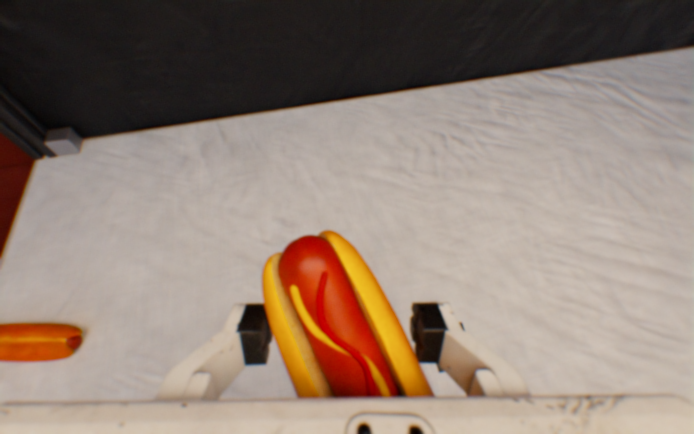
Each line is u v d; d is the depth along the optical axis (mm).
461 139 646
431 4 582
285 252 120
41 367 420
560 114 688
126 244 515
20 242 515
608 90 732
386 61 654
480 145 637
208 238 522
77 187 574
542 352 435
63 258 501
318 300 113
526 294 478
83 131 625
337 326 113
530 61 750
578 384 415
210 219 541
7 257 501
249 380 414
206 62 571
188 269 493
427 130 658
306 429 76
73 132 608
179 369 99
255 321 120
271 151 624
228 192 571
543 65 769
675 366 428
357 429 76
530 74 761
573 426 77
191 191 571
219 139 639
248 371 419
